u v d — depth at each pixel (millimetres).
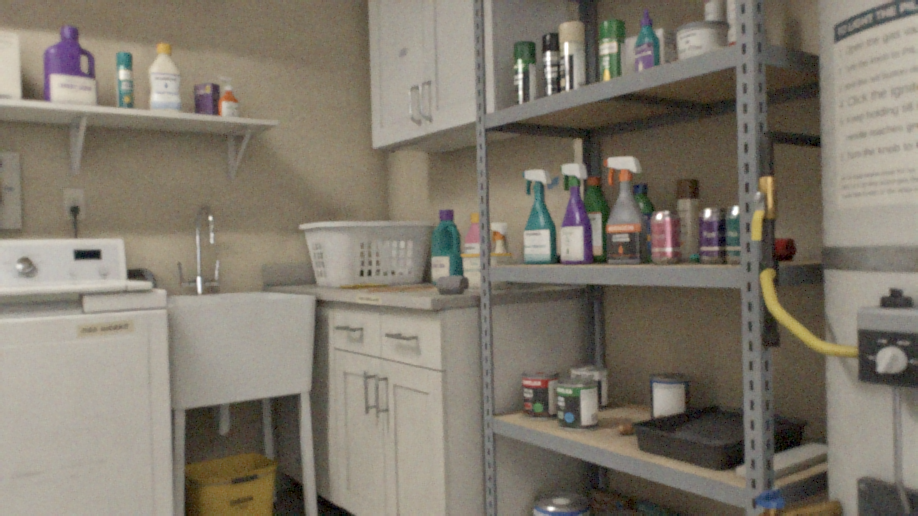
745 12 1436
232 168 3112
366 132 3472
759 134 1435
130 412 2179
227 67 3108
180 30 3002
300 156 3288
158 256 2950
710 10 1867
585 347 2446
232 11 3121
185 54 3013
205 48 3058
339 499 2711
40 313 2055
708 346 2079
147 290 2260
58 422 2074
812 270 1540
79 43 2603
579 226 1954
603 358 2398
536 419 2091
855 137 1184
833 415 1279
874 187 1150
